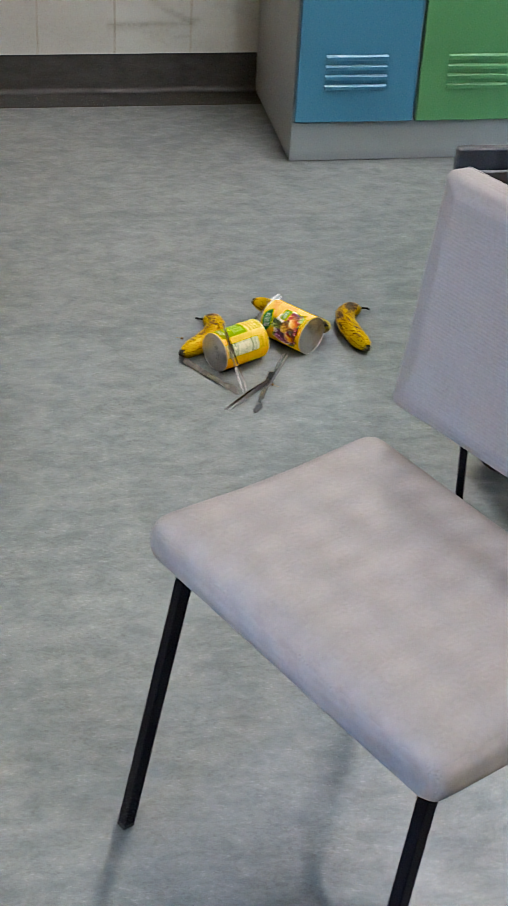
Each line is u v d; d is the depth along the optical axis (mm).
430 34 3656
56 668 2220
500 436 1759
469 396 1787
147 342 3015
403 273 3317
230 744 2110
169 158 3770
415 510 1782
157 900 1882
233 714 2159
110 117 3971
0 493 2571
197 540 1722
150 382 2891
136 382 2889
